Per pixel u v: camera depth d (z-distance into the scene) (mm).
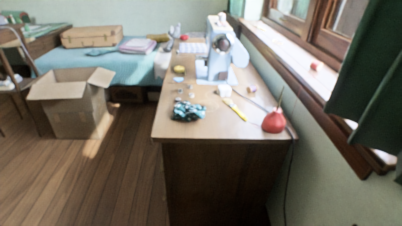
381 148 332
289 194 854
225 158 713
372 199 439
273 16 1424
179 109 712
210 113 740
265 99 838
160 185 1393
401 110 293
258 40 1193
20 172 1395
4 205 1181
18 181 1330
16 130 1782
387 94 295
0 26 1283
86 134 1691
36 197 1241
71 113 1563
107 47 2147
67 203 1227
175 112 698
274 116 646
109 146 1676
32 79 1659
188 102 751
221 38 792
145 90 2313
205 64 916
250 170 753
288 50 935
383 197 413
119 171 1471
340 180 549
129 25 2533
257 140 642
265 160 724
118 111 2096
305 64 789
